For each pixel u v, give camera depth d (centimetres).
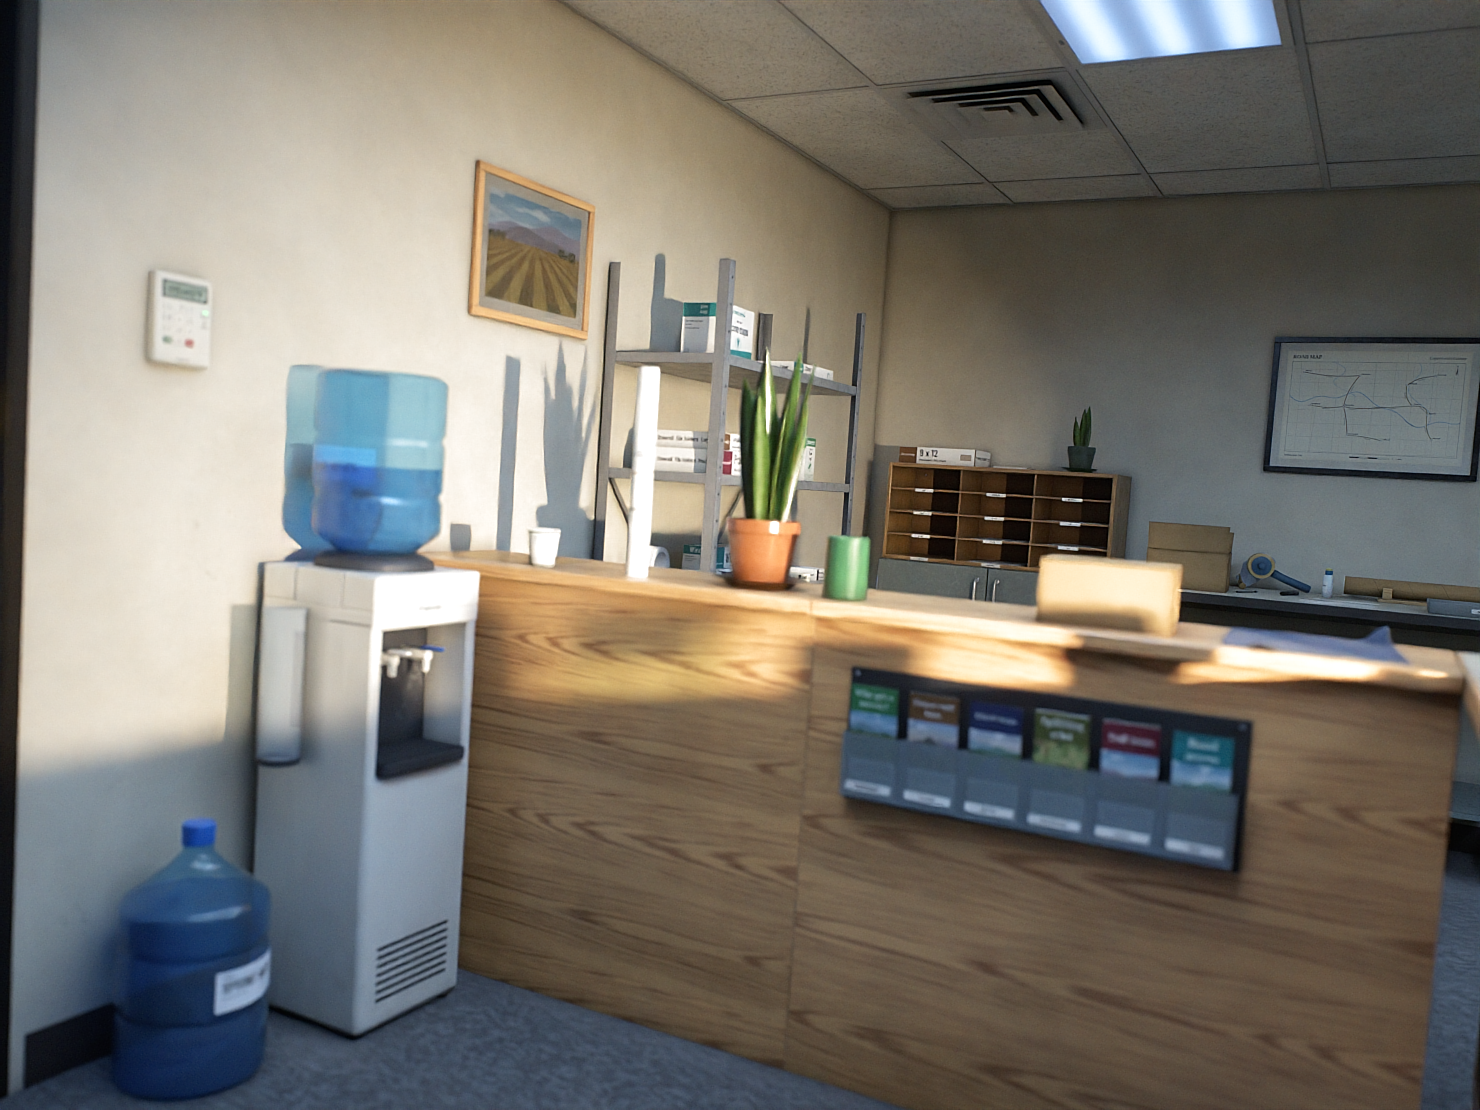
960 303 534.8
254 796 262.5
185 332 235.1
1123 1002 216.3
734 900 252.5
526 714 276.4
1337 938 200.1
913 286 544.6
